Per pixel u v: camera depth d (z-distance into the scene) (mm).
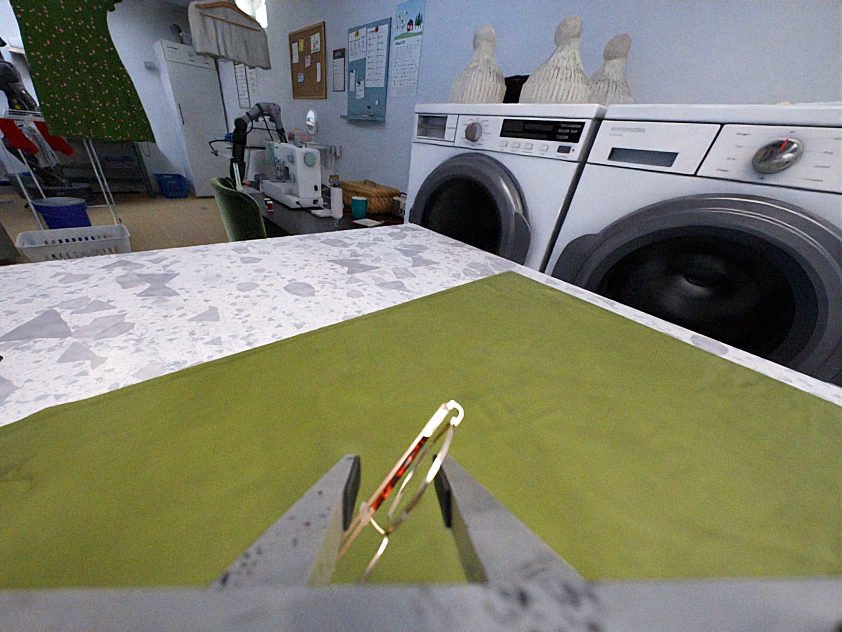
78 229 2285
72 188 3386
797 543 210
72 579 157
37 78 1790
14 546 166
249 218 1302
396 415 272
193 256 533
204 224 3525
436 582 171
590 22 1092
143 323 352
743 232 525
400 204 1634
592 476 238
